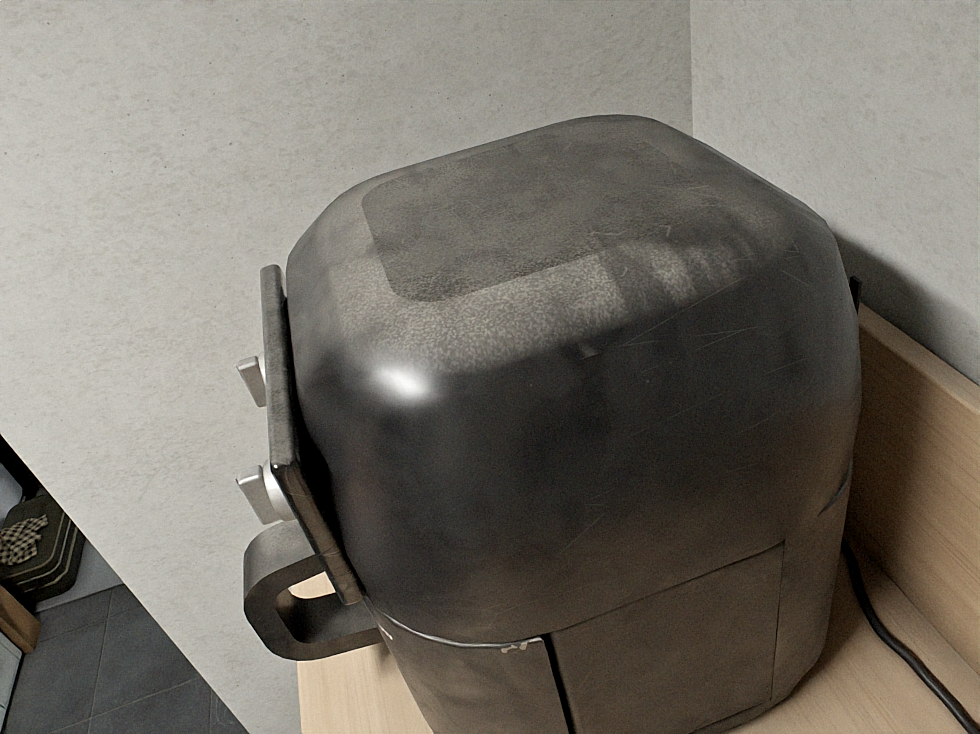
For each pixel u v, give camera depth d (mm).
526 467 259
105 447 604
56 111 462
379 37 494
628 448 266
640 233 287
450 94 529
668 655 345
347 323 280
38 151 472
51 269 514
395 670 490
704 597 326
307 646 433
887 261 426
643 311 264
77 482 615
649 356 259
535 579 281
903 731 406
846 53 404
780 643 373
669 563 301
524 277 277
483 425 252
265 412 631
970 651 420
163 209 514
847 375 297
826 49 418
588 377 256
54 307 529
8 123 458
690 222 287
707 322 263
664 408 265
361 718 467
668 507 282
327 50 489
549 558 277
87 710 1811
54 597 2112
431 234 319
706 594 325
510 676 321
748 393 271
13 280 511
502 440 254
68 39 444
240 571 725
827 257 286
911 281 413
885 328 415
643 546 288
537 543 272
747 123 521
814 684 434
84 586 2125
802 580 350
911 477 421
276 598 417
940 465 393
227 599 741
